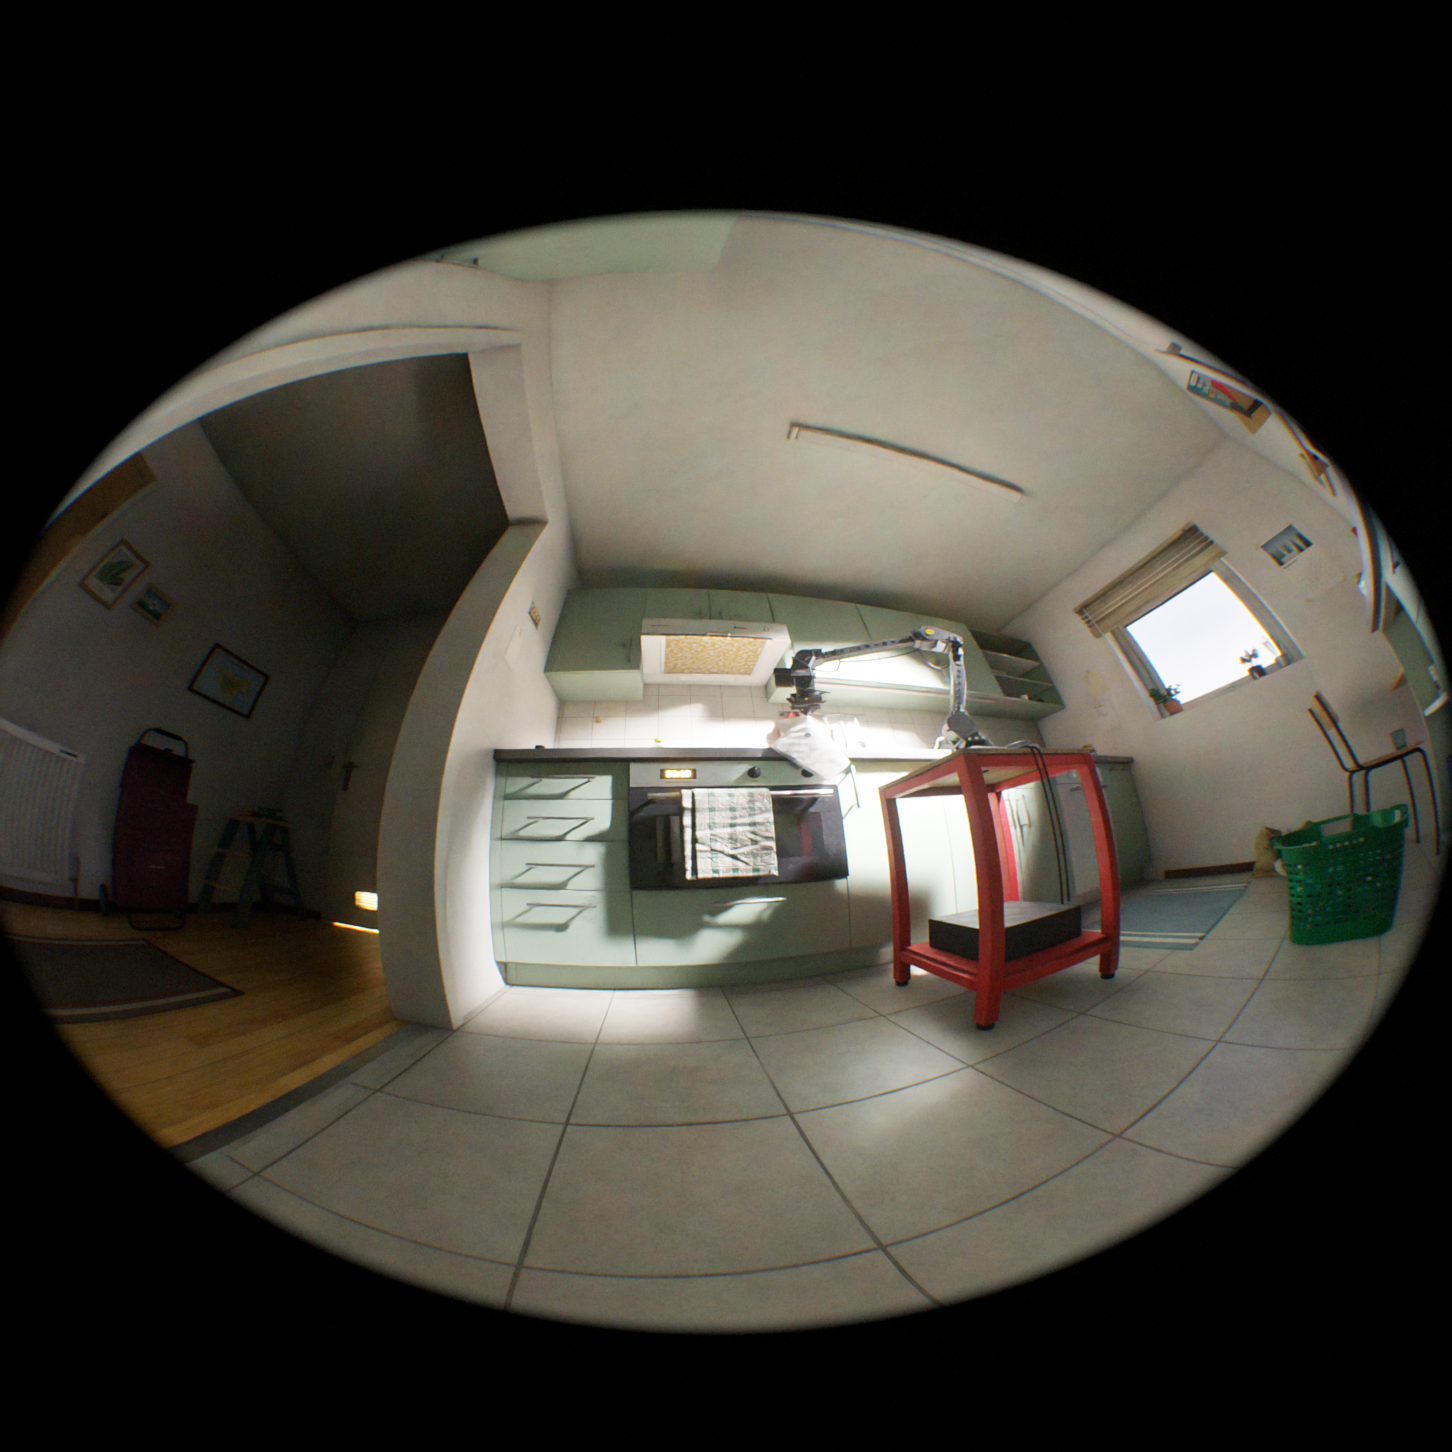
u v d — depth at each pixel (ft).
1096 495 2.770
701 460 3.549
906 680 5.520
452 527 4.173
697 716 5.981
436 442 2.346
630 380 1.971
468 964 2.301
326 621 5.005
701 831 3.141
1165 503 2.078
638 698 5.878
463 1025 1.774
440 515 3.826
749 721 6.058
